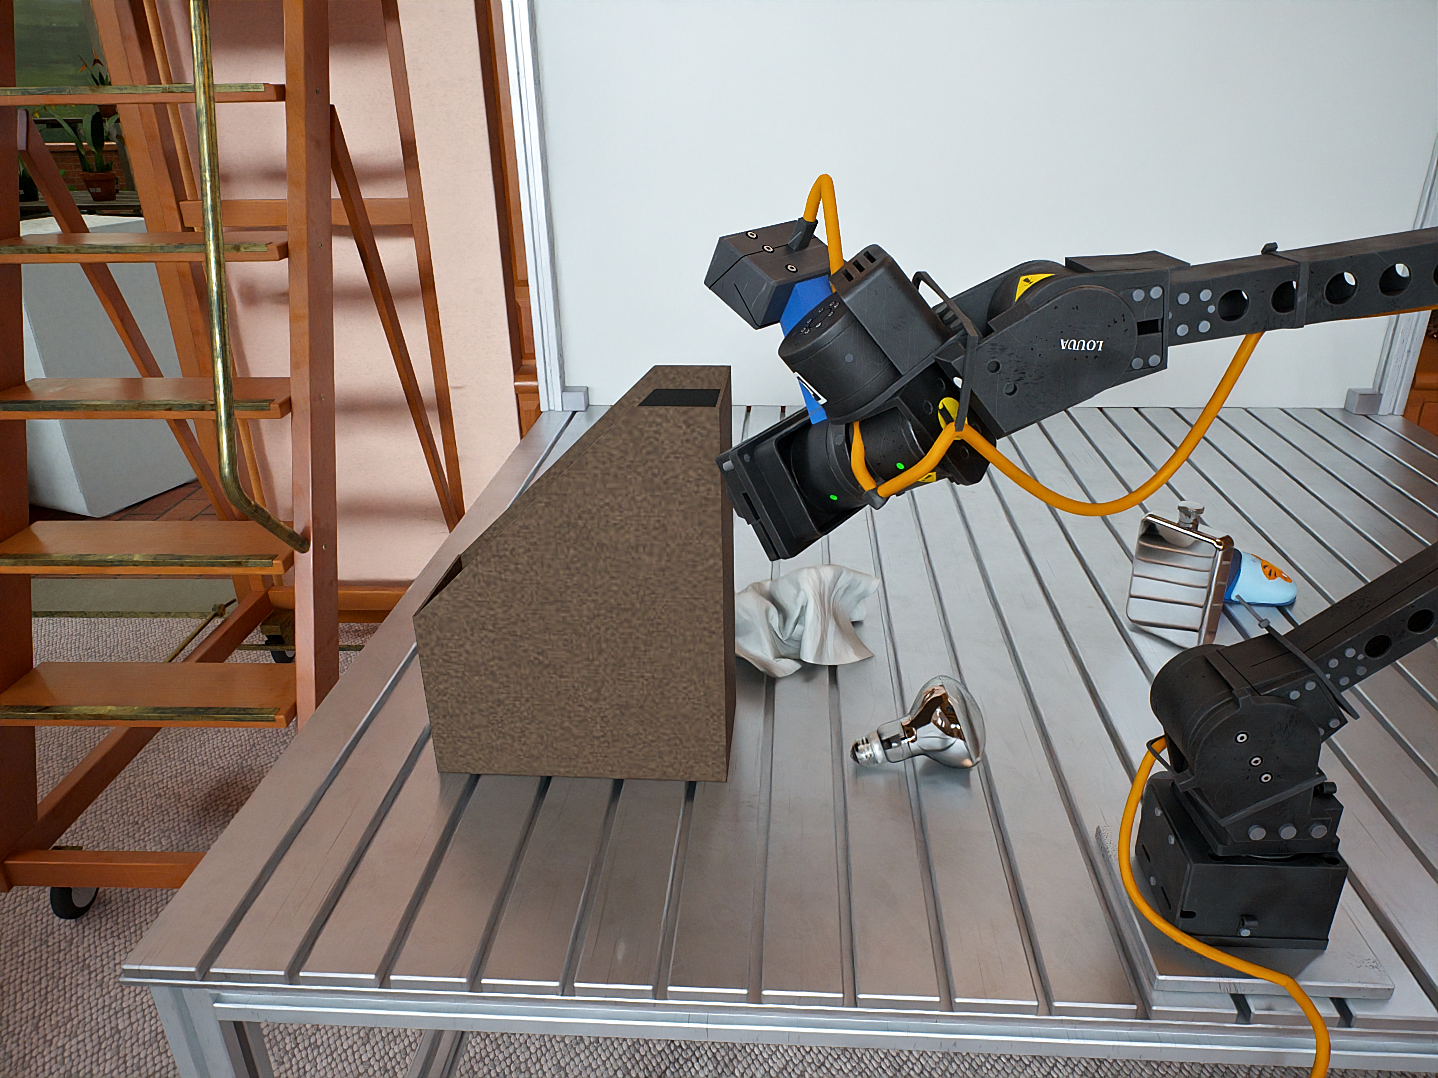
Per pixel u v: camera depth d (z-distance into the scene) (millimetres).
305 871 756
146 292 3280
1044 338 491
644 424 719
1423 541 1258
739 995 653
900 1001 646
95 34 4688
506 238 1826
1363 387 1729
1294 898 645
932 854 763
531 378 1860
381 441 2423
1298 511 1342
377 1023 699
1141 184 1618
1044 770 853
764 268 548
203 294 2126
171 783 2025
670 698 814
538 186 1637
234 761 2088
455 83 1675
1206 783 607
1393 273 540
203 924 710
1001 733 901
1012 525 1344
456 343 1856
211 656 2160
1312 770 606
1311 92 1549
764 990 652
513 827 797
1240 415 1717
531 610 789
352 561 2560
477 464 1953
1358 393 1699
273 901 729
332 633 1592
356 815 813
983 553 1239
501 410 1906
